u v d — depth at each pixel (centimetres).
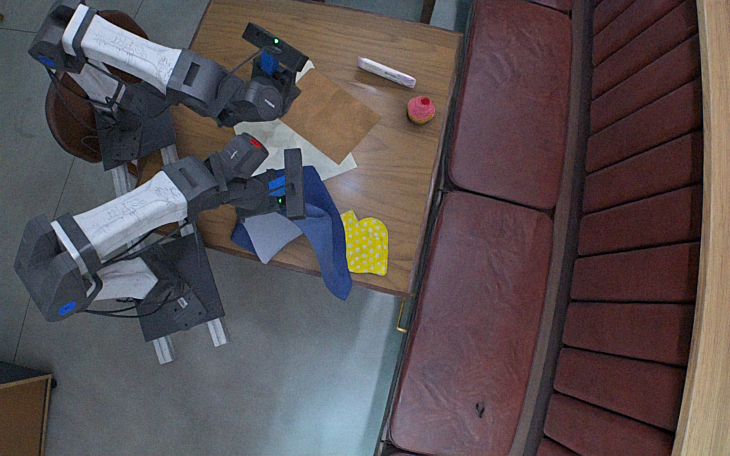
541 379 120.0
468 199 125.0
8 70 182.4
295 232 87.9
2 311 160.2
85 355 157.9
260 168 95.3
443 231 123.0
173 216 57.5
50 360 157.0
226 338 85.9
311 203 93.5
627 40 111.1
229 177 63.2
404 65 100.8
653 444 69.4
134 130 91.8
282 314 162.8
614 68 114.6
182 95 60.5
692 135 80.4
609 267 98.9
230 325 161.6
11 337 158.3
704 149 72.7
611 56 117.5
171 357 84.9
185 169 58.6
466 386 114.3
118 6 189.0
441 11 189.2
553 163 127.2
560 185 126.4
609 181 107.3
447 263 121.0
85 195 170.5
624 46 111.6
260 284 164.8
